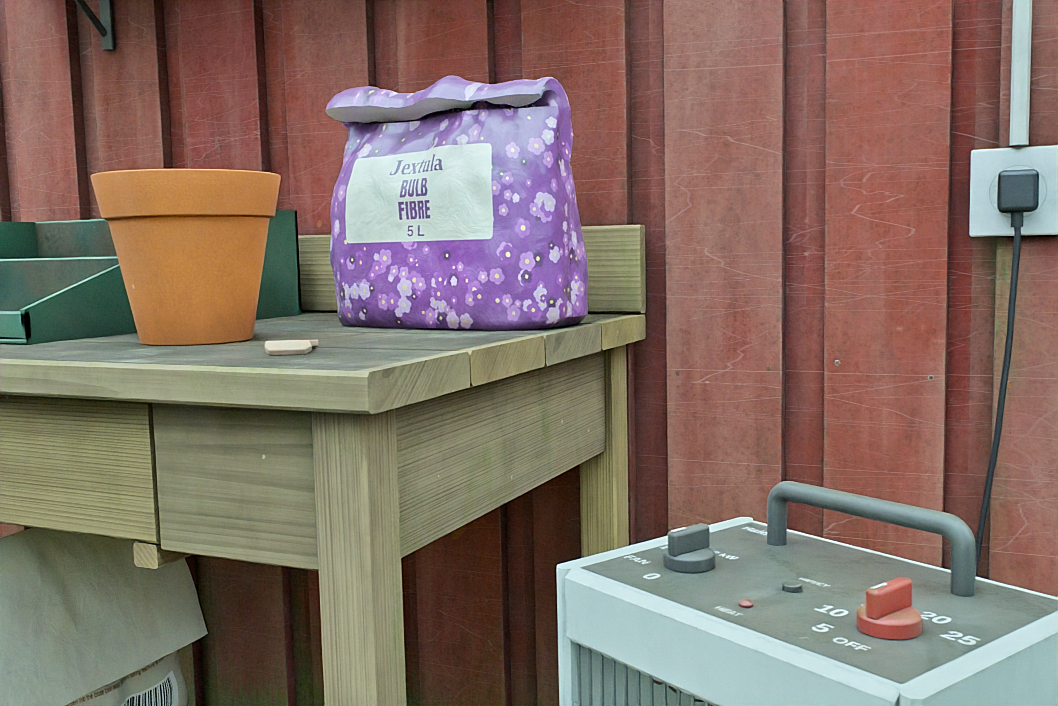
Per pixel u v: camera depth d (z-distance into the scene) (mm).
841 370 1084
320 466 707
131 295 885
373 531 703
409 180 995
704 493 1160
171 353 810
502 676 1296
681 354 1155
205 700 1539
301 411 723
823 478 1104
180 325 873
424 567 1328
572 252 983
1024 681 533
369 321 1032
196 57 1398
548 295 954
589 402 1094
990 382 1041
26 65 1530
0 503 862
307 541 733
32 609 1092
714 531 758
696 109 1119
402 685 742
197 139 1412
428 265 987
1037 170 976
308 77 1326
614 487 1144
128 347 879
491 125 967
